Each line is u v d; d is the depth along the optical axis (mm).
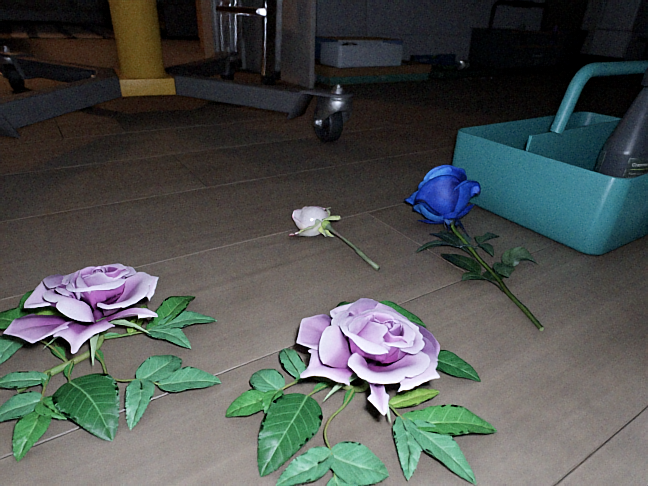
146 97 1289
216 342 372
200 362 351
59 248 499
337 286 454
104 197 632
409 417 298
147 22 978
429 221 603
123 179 698
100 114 1079
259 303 423
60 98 812
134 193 650
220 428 297
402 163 830
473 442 295
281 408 296
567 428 308
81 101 867
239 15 1783
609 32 2707
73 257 483
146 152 825
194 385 312
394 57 1690
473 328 402
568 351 380
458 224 600
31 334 298
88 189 656
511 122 724
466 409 301
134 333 363
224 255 500
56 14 4658
